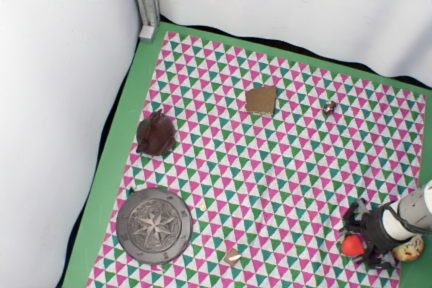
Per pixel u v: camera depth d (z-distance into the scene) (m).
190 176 1.014
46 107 0.696
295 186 1.009
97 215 0.993
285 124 1.044
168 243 0.970
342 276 0.960
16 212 0.694
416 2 0.815
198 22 1.097
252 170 1.014
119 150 1.030
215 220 0.988
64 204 0.891
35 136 0.681
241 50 1.090
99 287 0.954
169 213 0.986
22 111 0.620
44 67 0.665
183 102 1.057
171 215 0.984
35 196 0.751
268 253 0.973
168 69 1.077
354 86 1.069
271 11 0.989
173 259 0.961
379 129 1.042
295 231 0.985
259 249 0.975
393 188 1.008
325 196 1.004
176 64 1.080
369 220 0.837
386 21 0.907
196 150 1.029
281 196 1.004
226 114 1.050
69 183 0.877
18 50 0.570
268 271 0.964
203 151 1.028
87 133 0.930
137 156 1.025
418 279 0.958
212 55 1.086
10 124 0.598
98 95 0.950
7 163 0.624
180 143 1.033
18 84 0.590
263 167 1.014
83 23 0.769
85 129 0.913
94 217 0.992
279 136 1.037
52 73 0.700
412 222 0.740
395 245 0.808
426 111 1.055
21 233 0.723
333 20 0.948
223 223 0.985
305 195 1.004
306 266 0.962
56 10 0.661
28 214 0.742
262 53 1.089
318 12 0.949
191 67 1.079
